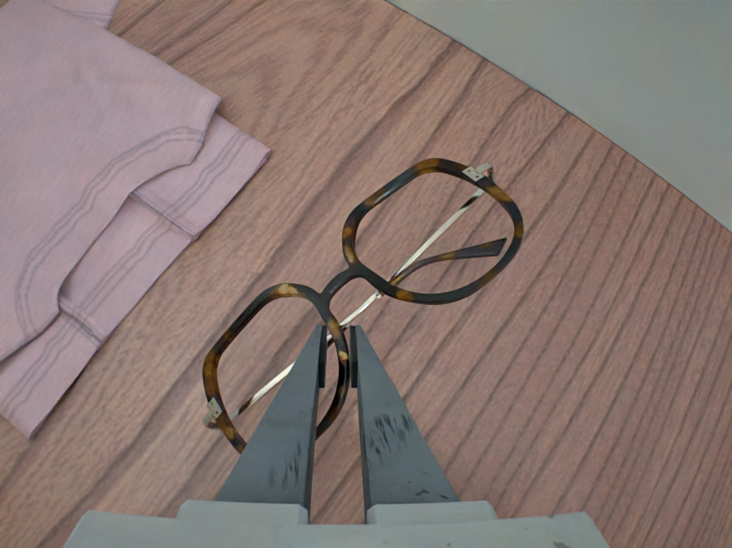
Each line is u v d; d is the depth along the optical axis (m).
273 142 0.280
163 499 0.215
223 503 0.082
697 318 0.280
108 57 0.273
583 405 0.254
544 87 0.311
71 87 0.265
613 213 0.295
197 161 0.266
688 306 0.282
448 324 0.259
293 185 0.273
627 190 0.302
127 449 0.220
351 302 0.257
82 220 0.248
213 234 0.259
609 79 0.276
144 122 0.265
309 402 0.126
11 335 0.219
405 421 0.118
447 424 0.243
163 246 0.251
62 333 0.228
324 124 0.288
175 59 0.291
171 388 0.232
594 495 0.240
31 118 0.257
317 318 0.252
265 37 0.304
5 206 0.240
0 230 0.234
